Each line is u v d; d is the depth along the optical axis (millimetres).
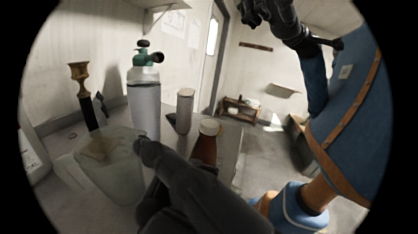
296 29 163
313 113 298
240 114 2727
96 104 293
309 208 257
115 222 131
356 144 126
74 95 315
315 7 1003
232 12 1751
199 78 1370
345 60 202
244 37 2148
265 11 129
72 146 235
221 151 342
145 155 70
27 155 98
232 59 2427
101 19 298
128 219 142
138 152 76
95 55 343
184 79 1071
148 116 271
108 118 398
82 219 111
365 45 120
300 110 2274
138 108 252
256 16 145
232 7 1662
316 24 1424
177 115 316
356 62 153
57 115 267
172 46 760
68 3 166
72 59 268
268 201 451
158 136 332
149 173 236
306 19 1427
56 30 178
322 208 247
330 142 185
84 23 251
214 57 1928
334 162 160
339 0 634
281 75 2178
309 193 282
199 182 50
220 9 1438
